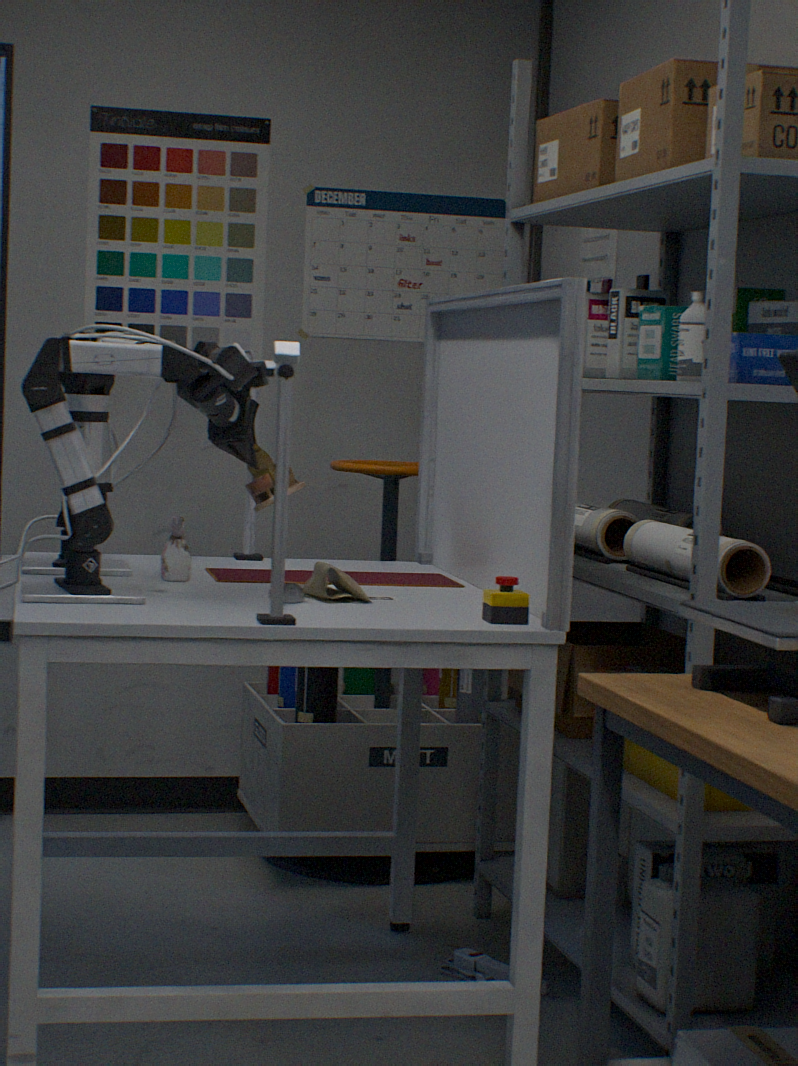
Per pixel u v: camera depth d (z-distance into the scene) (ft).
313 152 18.183
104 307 17.855
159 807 18.373
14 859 10.542
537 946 11.148
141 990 10.816
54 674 18.054
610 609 16.504
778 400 10.978
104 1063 11.727
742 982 11.707
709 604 10.035
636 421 15.998
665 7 15.582
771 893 12.540
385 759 15.945
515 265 14.837
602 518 13.383
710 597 10.980
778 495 13.251
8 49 17.472
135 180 17.820
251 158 18.043
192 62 17.859
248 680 18.474
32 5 17.495
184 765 18.405
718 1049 10.244
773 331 12.077
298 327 18.292
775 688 10.156
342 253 18.318
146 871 16.225
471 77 18.462
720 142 10.787
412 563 14.614
